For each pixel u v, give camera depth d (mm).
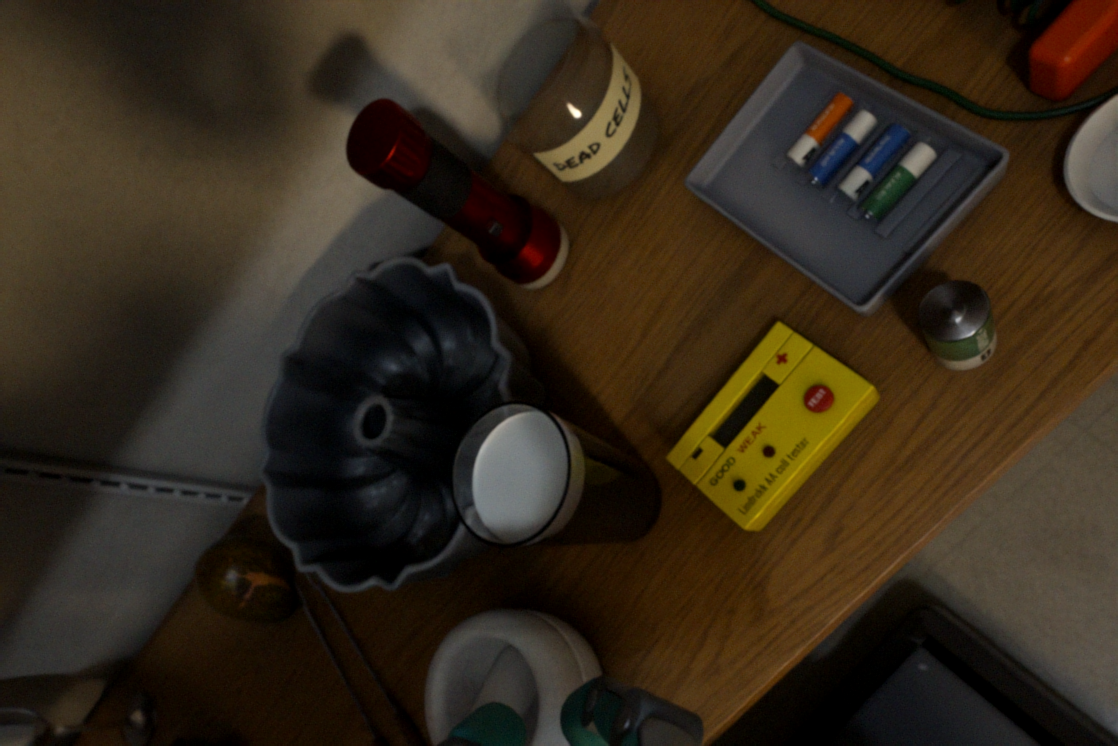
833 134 507
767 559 494
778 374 478
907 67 495
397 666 653
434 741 512
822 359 465
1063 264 431
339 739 677
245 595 683
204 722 782
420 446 587
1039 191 443
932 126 470
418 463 597
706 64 576
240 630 774
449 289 586
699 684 507
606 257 599
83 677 861
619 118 537
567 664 486
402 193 504
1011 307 442
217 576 675
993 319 420
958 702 981
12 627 751
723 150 545
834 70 506
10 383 585
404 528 664
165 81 508
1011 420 433
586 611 561
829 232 501
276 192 604
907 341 469
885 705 1025
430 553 636
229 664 775
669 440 545
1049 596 1160
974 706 971
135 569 794
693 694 508
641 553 543
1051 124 446
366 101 597
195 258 603
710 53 576
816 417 461
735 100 558
